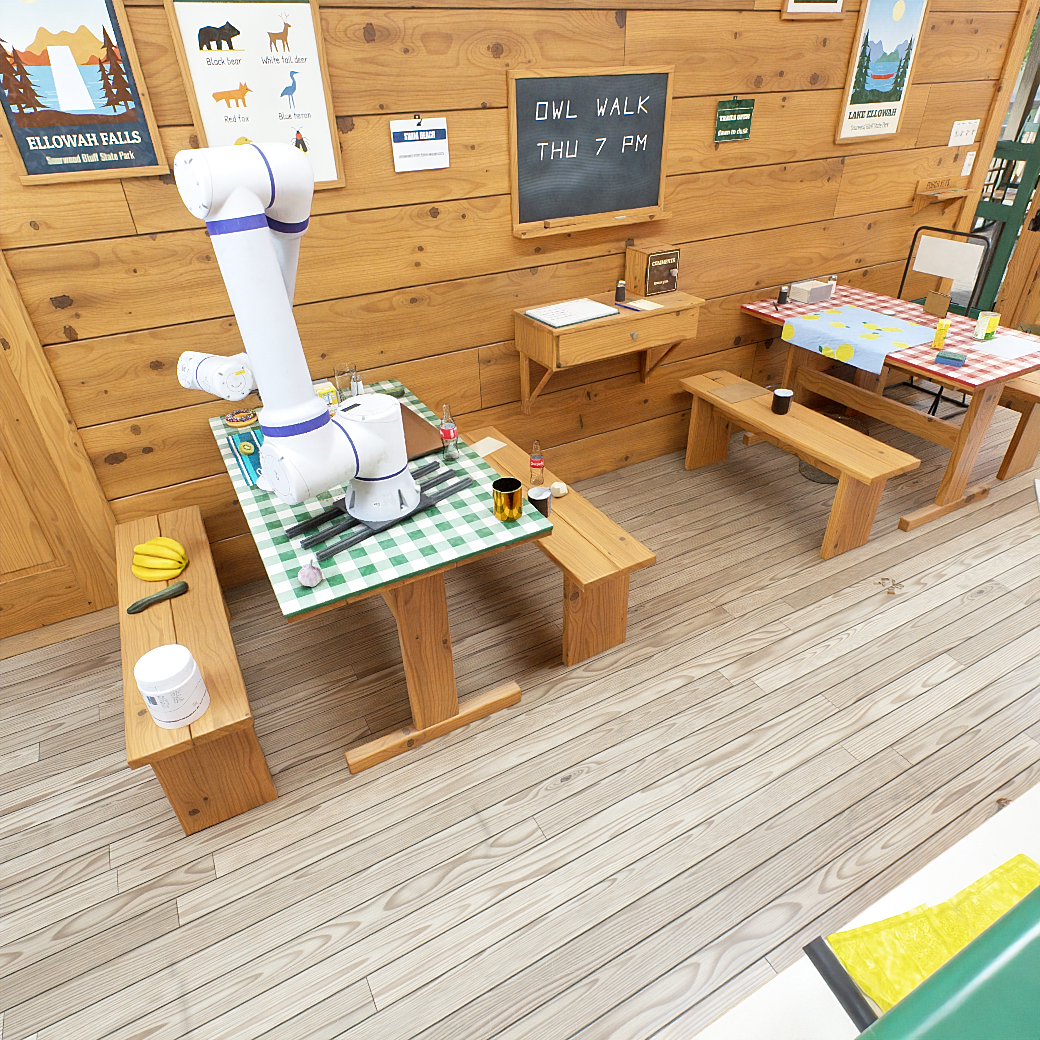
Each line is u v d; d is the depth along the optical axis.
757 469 3.506
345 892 1.752
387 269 2.491
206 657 1.837
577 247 2.820
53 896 1.763
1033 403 3.131
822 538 2.988
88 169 1.940
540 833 1.873
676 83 2.685
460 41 2.251
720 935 1.642
